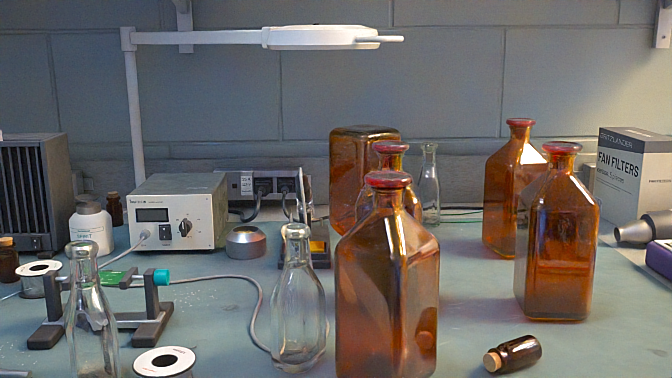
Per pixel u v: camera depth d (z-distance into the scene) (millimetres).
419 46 1119
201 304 727
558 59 1131
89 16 1093
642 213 952
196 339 643
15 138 876
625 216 986
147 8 1092
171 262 865
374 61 1124
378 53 1121
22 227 888
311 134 1152
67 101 1127
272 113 1141
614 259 860
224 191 990
